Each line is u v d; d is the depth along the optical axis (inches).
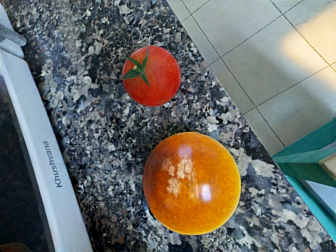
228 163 7.50
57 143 11.24
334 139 31.72
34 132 10.31
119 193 10.40
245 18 44.76
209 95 9.56
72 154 11.74
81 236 9.44
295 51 40.60
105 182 10.77
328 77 38.25
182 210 7.16
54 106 12.72
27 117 10.47
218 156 7.43
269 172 8.30
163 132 10.07
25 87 11.53
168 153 7.71
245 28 44.44
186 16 49.61
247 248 8.21
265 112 40.71
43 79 13.33
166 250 9.23
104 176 10.84
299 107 38.96
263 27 43.27
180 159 7.38
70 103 12.34
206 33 47.27
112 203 10.45
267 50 42.30
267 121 40.36
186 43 10.33
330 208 27.63
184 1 50.35
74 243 8.99
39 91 13.30
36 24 14.19
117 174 10.60
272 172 8.26
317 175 9.89
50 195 9.19
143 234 9.68
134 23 11.58
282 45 41.52
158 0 11.25
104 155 11.03
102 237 10.36
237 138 8.87
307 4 41.22
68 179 10.49
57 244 8.44
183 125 9.77
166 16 10.95
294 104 39.29
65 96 12.54
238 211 8.47
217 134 9.18
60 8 13.66
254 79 42.29
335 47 38.65
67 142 11.99
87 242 9.55
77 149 11.68
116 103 11.25
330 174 8.25
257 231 8.17
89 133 11.57
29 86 11.83
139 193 10.04
